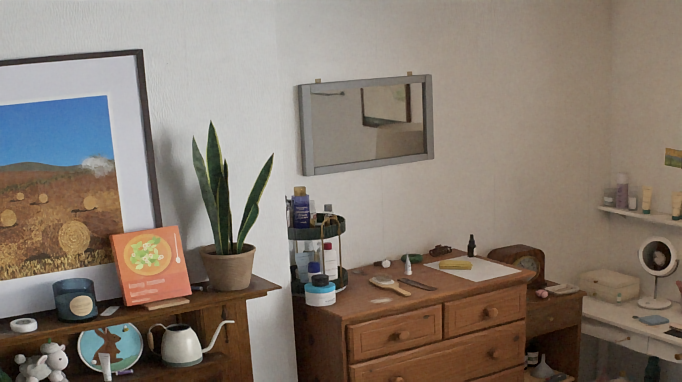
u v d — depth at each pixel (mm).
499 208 3968
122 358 2878
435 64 3645
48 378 2814
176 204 2941
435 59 3640
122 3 2714
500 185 3944
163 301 2818
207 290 2949
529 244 4104
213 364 2954
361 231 3624
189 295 2903
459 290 3312
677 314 3923
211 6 2863
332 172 3467
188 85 2880
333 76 3421
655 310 3989
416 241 3773
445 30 3637
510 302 3467
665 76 3923
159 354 2938
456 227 3866
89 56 2678
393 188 3661
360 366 3166
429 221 3786
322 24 3352
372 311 3131
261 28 2967
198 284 3014
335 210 3543
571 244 4244
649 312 3968
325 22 3357
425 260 3692
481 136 3837
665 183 4036
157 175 2888
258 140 3045
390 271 3560
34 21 2590
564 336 4023
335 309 3146
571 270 4281
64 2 2623
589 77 4094
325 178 3492
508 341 3506
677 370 4148
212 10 2868
